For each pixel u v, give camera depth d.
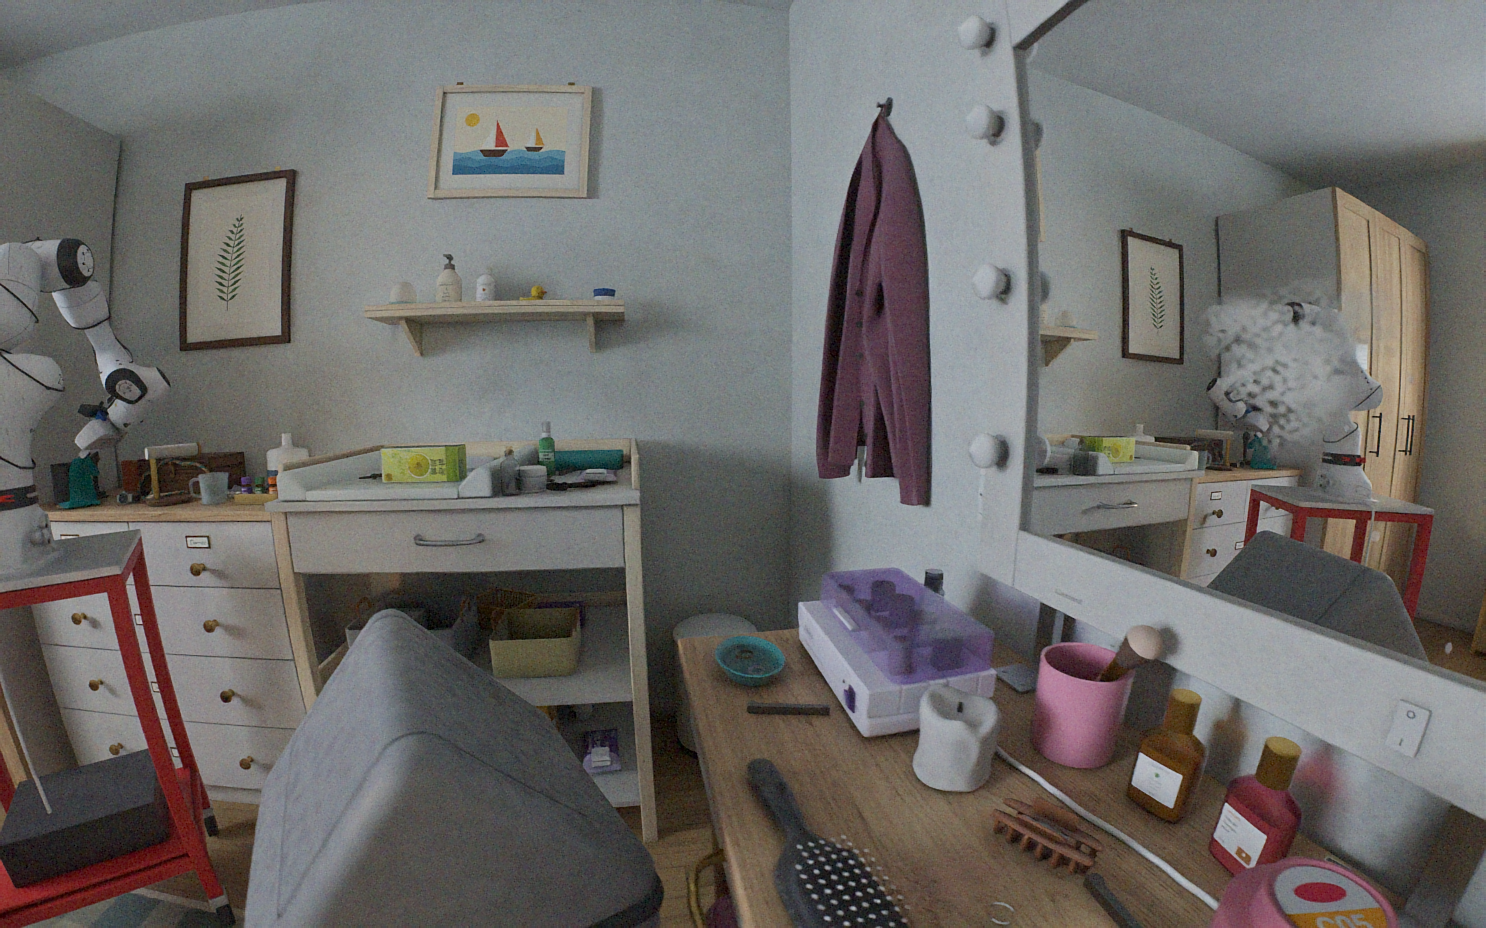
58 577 0.584
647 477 1.693
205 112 1.250
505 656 1.176
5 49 0.926
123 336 1.277
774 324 1.718
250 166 1.316
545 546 1.071
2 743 0.804
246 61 1.257
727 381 1.709
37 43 0.974
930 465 0.943
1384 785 0.249
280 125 1.320
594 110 1.524
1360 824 0.259
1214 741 0.402
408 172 1.434
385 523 0.999
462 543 0.996
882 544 1.138
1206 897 0.260
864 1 1.054
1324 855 0.264
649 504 1.704
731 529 1.767
